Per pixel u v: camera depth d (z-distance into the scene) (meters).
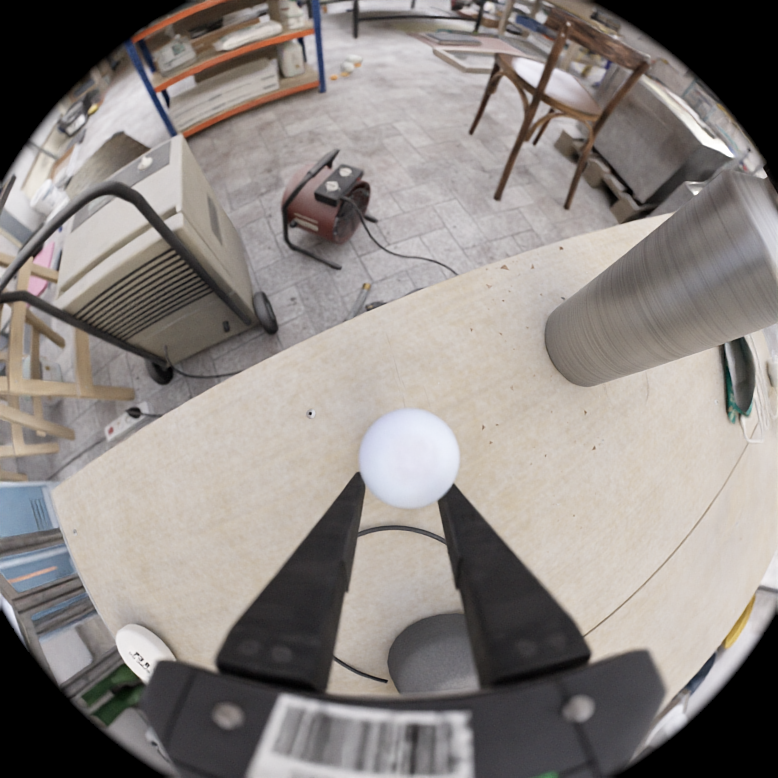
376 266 1.074
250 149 1.150
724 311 0.097
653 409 0.275
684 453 0.271
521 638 0.060
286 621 0.069
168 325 0.714
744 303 0.082
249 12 0.998
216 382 0.981
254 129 1.178
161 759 0.492
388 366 0.264
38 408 0.692
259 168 1.130
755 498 0.270
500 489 0.254
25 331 0.940
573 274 0.292
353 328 0.268
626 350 0.183
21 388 0.459
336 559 0.099
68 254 0.427
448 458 0.119
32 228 0.998
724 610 0.237
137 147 0.751
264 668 0.052
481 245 1.115
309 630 0.067
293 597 0.079
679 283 0.117
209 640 0.215
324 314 1.036
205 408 0.250
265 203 1.098
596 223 1.192
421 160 1.175
